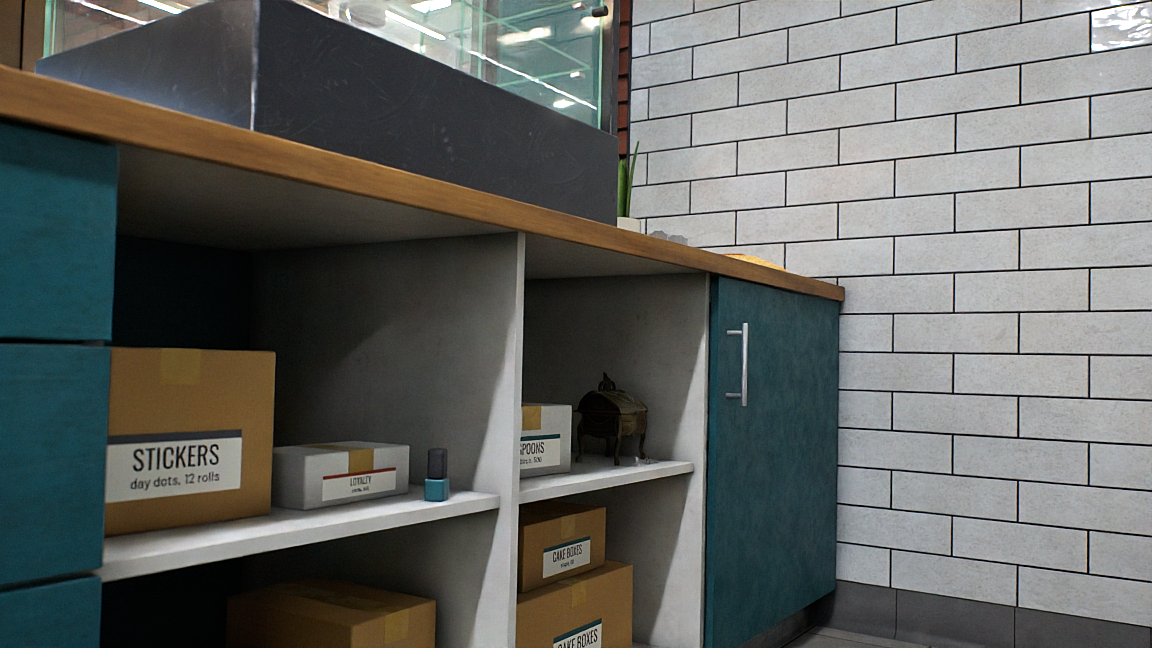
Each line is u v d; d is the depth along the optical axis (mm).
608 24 1701
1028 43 2256
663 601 1863
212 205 1159
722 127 2711
